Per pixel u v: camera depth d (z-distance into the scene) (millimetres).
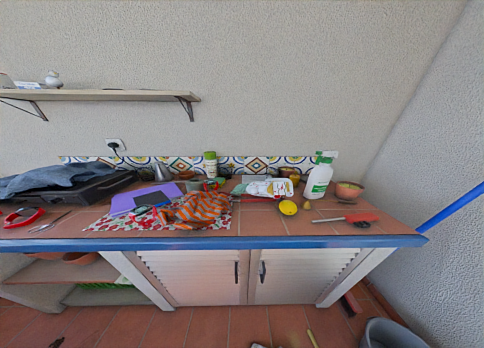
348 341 634
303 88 599
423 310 587
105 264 619
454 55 498
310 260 466
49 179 450
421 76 583
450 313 511
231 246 353
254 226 397
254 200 511
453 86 501
